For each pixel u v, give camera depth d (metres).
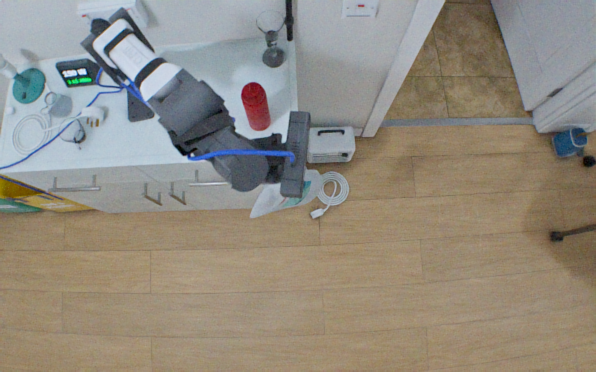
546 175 1.800
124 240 1.751
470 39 1.972
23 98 1.008
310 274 1.711
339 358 1.628
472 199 1.778
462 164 1.816
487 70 1.930
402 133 1.853
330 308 1.677
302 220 1.765
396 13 0.963
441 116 1.872
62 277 1.712
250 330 1.659
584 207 1.760
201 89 0.498
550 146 1.834
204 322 1.667
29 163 0.983
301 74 1.271
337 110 1.570
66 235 1.757
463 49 1.958
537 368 1.593
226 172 0.510
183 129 0.499
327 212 1.772
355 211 1.772
